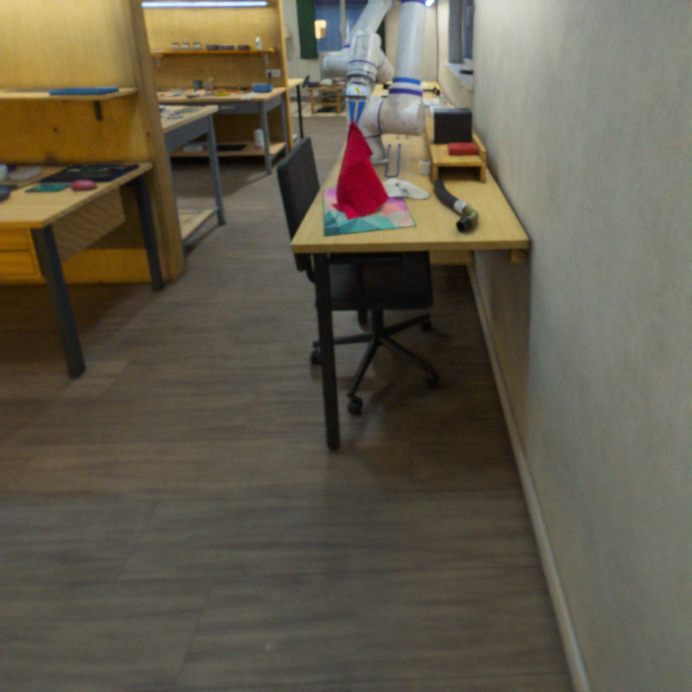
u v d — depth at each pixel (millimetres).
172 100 3868
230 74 4514
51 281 1608
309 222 1312
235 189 3734
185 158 4653
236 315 2082
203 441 1445
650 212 612
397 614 1014
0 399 1616
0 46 2036
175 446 1428
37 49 2044
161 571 1098
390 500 1259
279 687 903
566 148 933
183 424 1508
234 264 2537
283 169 1385
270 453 1402
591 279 814
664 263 580
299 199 1479
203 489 1294
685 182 534
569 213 921
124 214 2263
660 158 586
